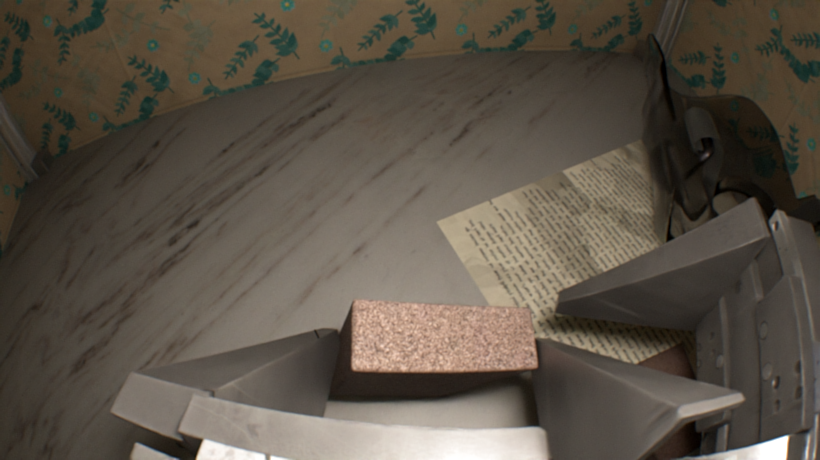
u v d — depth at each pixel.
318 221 0.384
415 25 0.516
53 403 0.252
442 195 0.401
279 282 0.345
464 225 0.378
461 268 0.351
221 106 0.513
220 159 0.444
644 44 0.576
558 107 0.493
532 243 0.365
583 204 0.392
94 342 0.301
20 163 0.419
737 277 0.105
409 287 0.341
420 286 0.341
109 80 0.429
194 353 0.303
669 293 0.127
